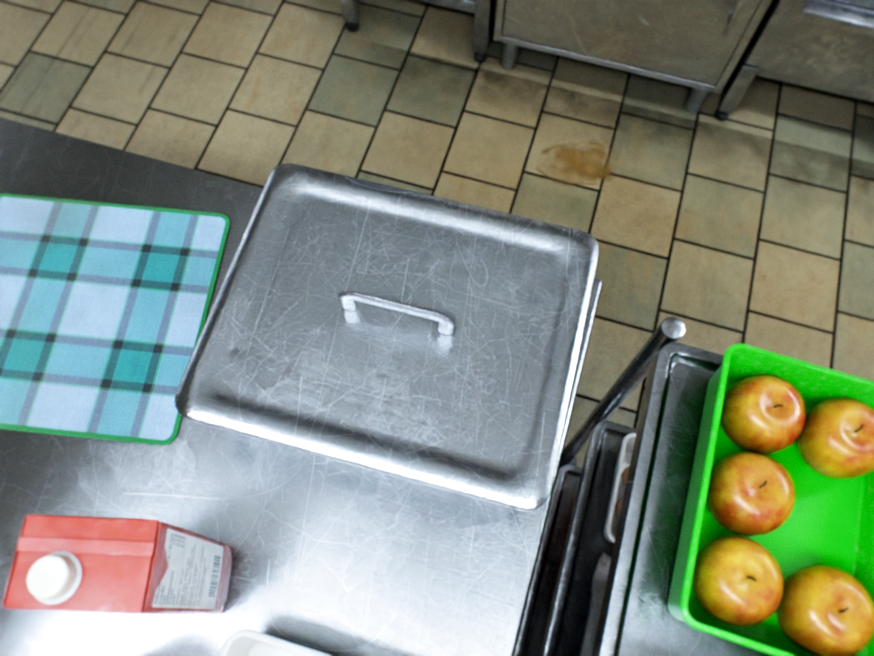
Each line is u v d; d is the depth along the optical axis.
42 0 2.049
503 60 1.941
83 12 2.032
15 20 2.019
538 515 0.657
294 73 1.952
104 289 0.742
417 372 0.607
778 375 0.681
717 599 0.583
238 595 0.629
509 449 0.582
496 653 0.612
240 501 0.661
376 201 0.669
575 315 0.624
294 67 1.960
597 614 0.874
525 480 0.568
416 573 0.637
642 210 1.788
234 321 0.623
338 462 0.675
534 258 0.651
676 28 1.645
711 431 0.629
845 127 1.892
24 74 1.943
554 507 1.278
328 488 0.666
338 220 0.665
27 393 0.697
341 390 0.600
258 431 0.582
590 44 1.763
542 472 0.571
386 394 0.599
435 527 0.653
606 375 1.617
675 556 0.654
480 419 0.591
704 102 1.922
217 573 0.595
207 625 0.619
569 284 0.637
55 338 0.720
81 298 0.737
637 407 1.590
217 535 0.649
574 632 0.917
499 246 0.655
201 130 1.875
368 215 0.667
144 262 0.754
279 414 0.591
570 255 0.649
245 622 0.620
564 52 1.811
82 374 0.705
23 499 0.660
